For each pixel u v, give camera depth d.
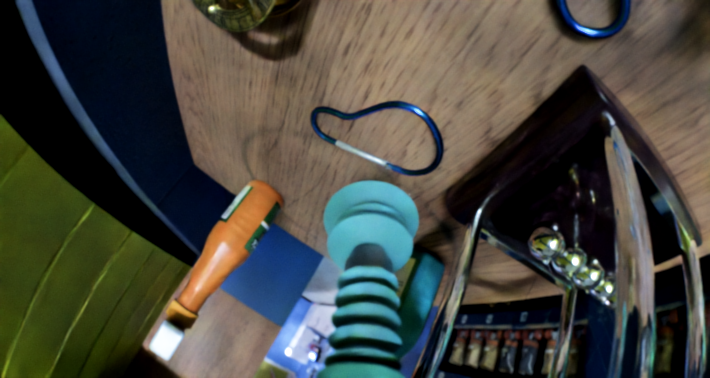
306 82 0.151
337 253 0.081
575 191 0.097
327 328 5.851
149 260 0.663
